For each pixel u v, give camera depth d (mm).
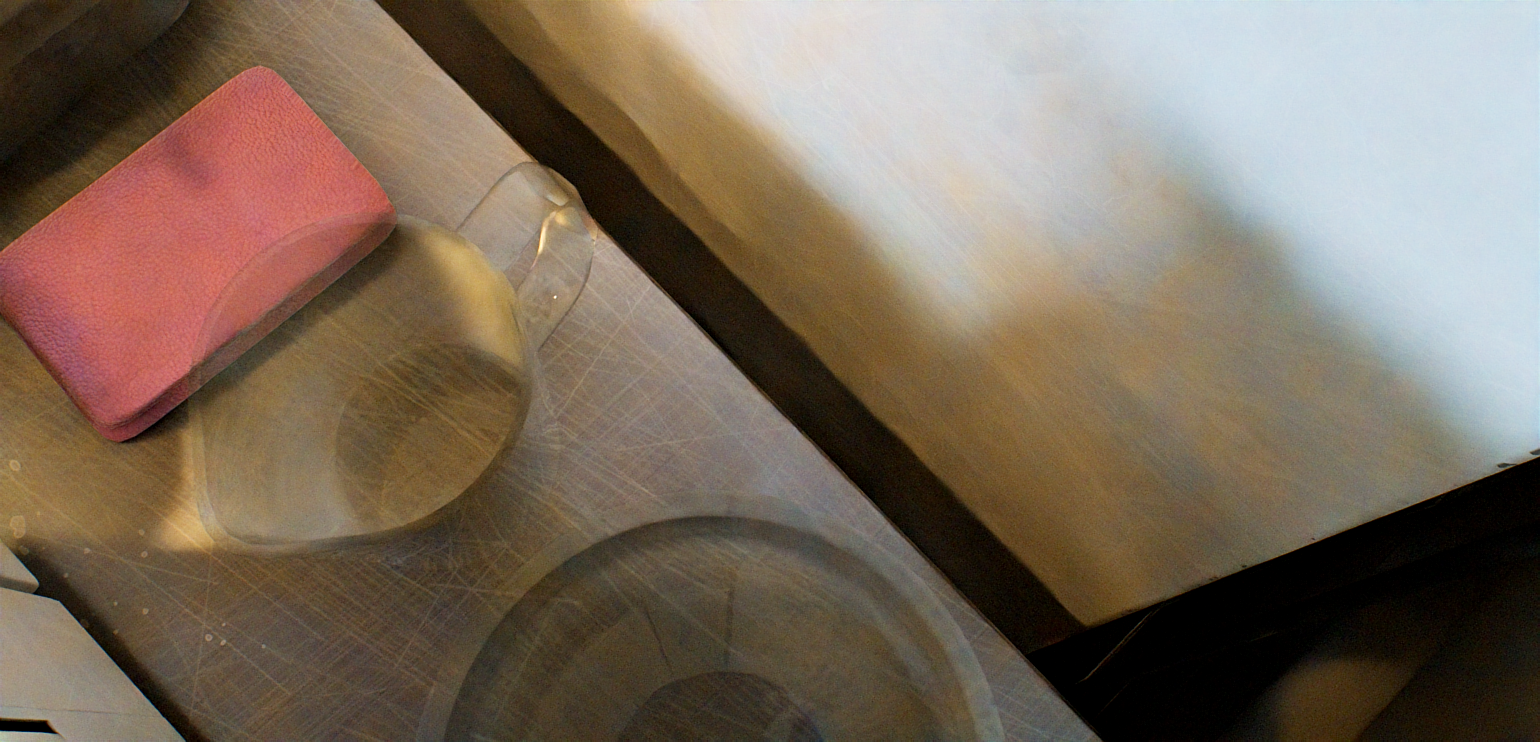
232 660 537
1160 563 480
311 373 565
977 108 341
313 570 545
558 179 832
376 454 557
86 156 587
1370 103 230
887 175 418
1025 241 375
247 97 571
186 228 556
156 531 549
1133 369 380
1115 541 501
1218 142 272
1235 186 278
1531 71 200
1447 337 260
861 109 397
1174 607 1337
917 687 536
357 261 572
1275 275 290
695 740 530
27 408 561
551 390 563
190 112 571
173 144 566
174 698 533
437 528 550
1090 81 292
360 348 567
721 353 568
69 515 550
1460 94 213
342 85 596
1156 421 394
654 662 537
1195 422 374
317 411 561
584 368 566
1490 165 219
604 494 553
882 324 531
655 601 543
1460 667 584
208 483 554
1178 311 335
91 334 545
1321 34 227
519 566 546
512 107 784
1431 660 620
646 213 712
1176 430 387
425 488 553
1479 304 246
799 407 763
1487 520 726
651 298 573
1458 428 279
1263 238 284
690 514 551
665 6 464
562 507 552
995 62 317
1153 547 473
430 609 542
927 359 519
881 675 537
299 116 569
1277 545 391
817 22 378
